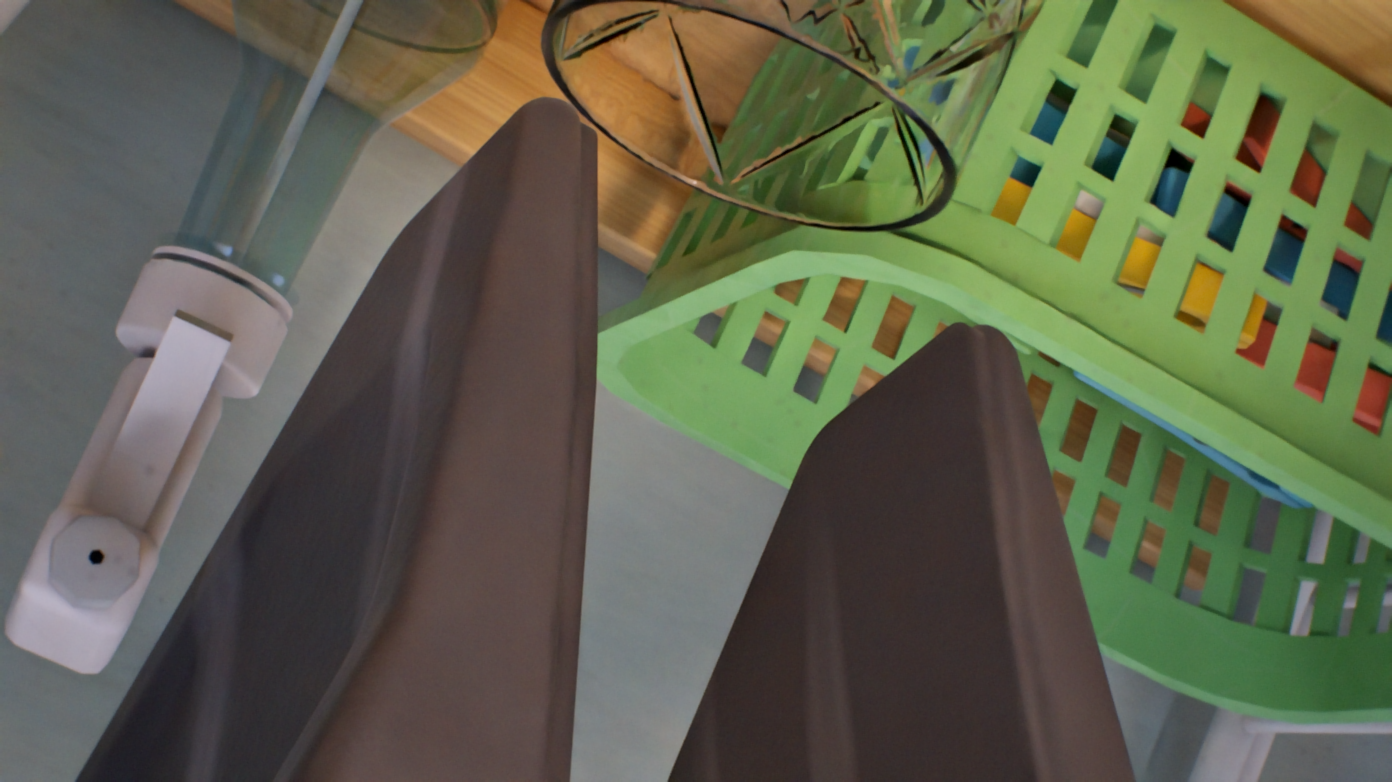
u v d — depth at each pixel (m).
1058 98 0.595
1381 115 0.545
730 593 0.694
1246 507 0.679
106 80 0.630
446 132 0.651
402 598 0.087
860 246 0.487
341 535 0.100
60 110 0.624
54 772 0.605
